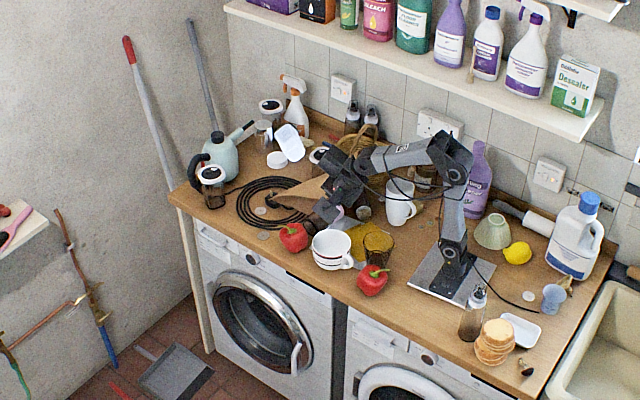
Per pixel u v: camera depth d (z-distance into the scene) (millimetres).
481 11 1831
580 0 1415
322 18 2001
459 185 1683
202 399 2633
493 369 1681
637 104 1676
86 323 2545
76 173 2201
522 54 1656
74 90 2047
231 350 2697
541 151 1954
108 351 2652
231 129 2818
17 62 1816
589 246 1849
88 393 2631
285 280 2124
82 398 2611
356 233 2052
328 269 1926
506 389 1661
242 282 2238
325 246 1992
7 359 2243
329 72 2320
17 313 2209
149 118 2284
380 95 2235
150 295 2822
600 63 1684
